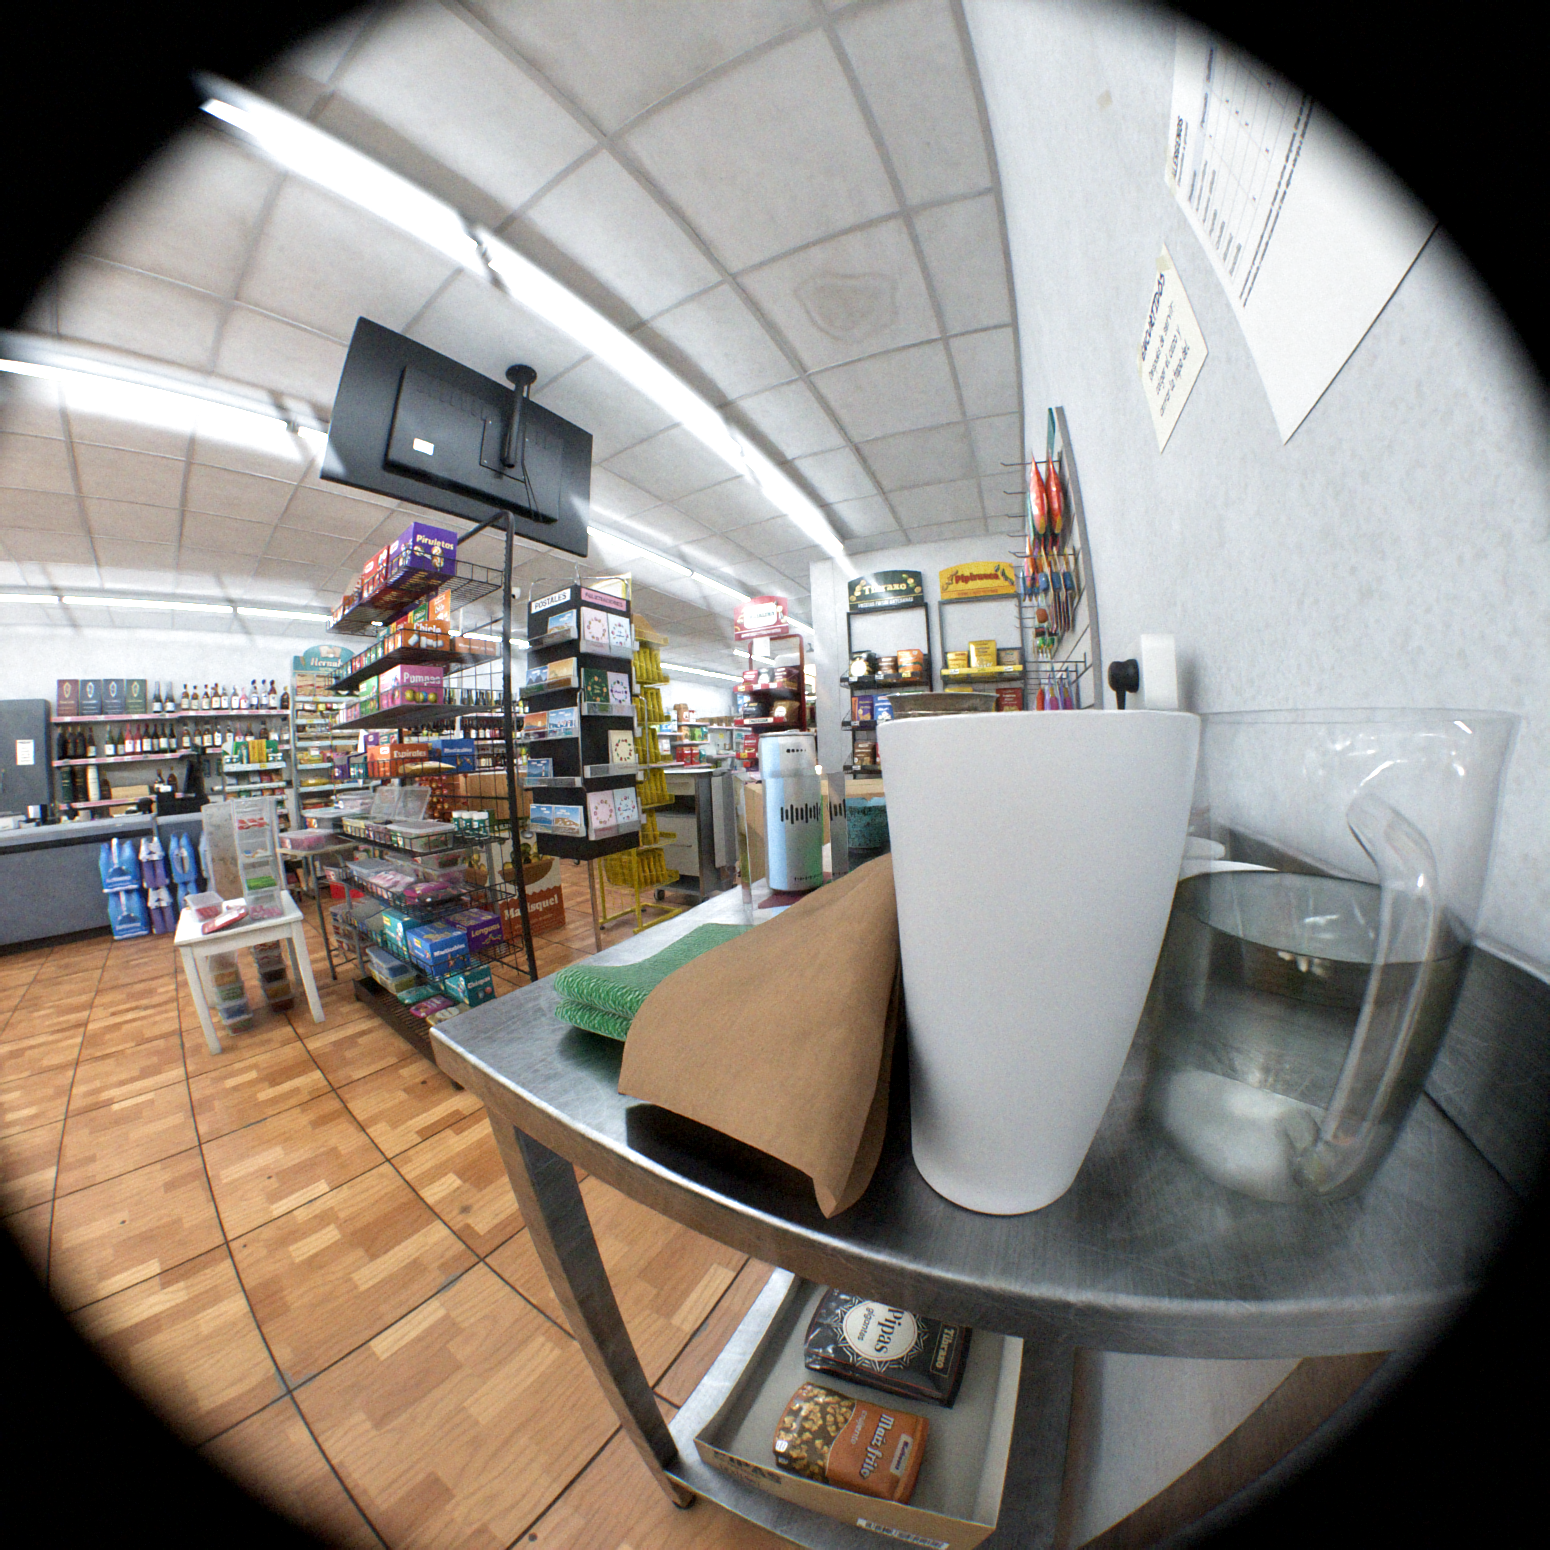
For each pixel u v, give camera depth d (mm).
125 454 1003
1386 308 75
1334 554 177
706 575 4098
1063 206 426
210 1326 314
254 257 603
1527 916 63
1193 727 88
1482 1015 67
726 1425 321
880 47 419
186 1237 454
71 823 1565
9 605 1355
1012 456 2215
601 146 655
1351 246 73
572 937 2589
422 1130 1026
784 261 1107
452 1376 422
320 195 531
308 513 2072
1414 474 100
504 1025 233
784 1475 222
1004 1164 108
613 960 327
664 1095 125
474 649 1386
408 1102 1128
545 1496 268
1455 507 83
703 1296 659
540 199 781
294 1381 305
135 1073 838
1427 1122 74
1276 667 267
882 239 1002
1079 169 314
